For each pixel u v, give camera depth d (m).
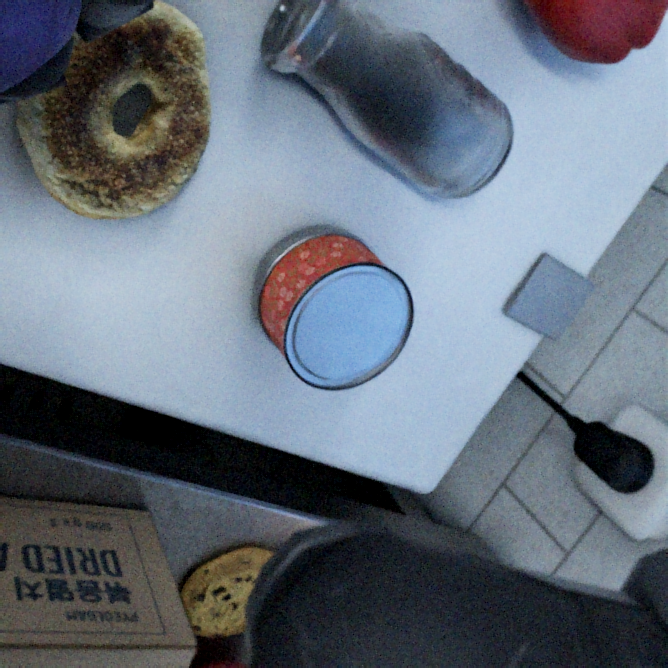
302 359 0.477
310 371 0.484
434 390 0.614
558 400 0.780
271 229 0.493
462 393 0.627
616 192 0.591
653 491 0.636
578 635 0.059
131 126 0.431
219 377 0.530
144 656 0.452
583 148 0.559
